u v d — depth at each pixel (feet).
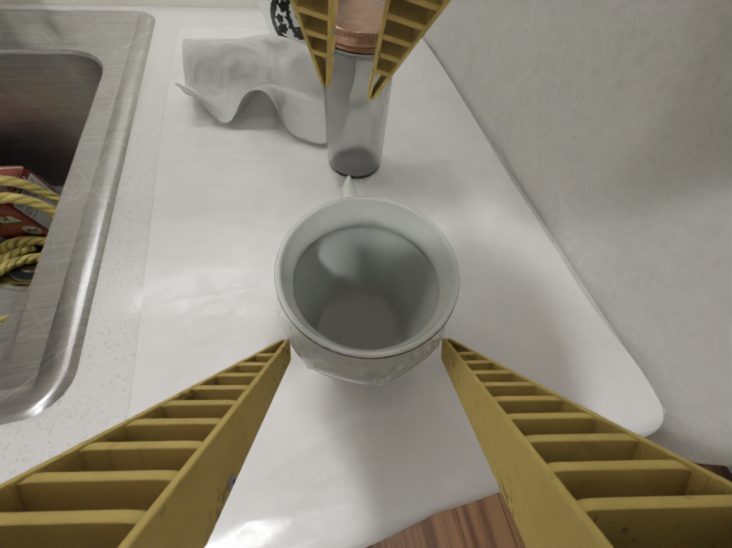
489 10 0.927
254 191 0.799
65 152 1.298
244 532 0.446
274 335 0.611
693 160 0.512
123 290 0.630
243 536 0.445
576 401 0.584
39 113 1.158
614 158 0.638
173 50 1.105
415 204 0.833
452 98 1.126
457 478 0.510
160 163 0.816
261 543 0.445
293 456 0.503
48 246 0.655
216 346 0.589
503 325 0.672
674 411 0.609
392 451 0.518
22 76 1.056
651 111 0.559
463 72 1.115
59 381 0.525
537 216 0.862
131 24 1.152
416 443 0.528
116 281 0.639
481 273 0.738
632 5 0.559
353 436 0.526
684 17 0.491
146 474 0.182
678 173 0.535
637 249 0.625
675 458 0.197
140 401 0.528
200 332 0.599
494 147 1.016
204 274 0.662
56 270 0.629
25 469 0.470
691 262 0.539
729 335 0.505
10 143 1.217
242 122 0.934
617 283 0.679
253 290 0.656
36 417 0.505
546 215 0.846
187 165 0.822
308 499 0.474
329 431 0.528
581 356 0.639
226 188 0.795
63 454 0.197
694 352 0.558
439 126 1.029
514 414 0.246
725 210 0.483
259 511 0.459
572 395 0.589
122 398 0.531
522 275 0.748
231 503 0.459
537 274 0.755
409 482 0.499
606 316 0.720
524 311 0.697
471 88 1.084
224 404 0.260
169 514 0.166
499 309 0.694
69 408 0.516
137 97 0.947
